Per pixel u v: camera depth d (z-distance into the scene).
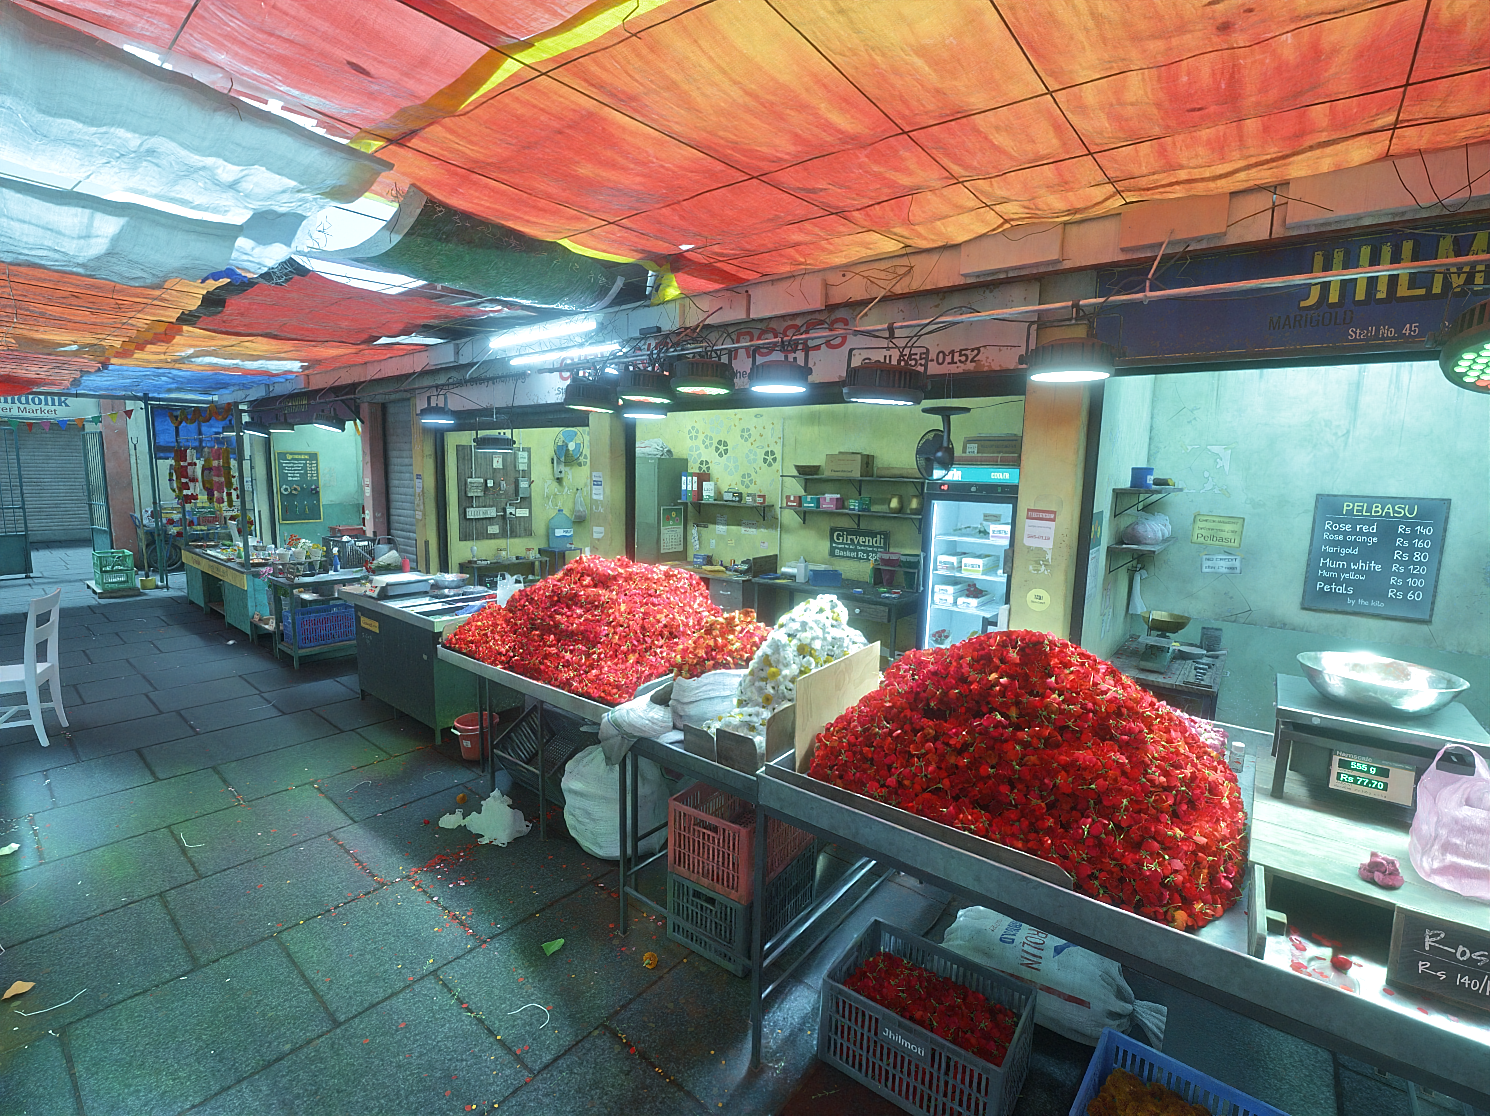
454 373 5.686
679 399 4.307
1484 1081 0.974
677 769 2.261
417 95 1.511
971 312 2.891
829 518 6.266
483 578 6.605
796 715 1.963
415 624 4.117
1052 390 2.743
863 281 2.864
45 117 1.484
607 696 2.751
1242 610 3.918
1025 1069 1.942
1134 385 3.558
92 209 1.976
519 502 7.096
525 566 7.249
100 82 1.385
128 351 5.064
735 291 3.301
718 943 2.228
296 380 7.106
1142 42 1.218
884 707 1.822
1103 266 2.285
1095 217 2.269
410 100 1.547
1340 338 2.136
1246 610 3.905
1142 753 1.529
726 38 1.280
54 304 3.579
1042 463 2.794
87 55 1.310
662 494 7.088
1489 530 3.230
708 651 2.490
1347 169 1.828
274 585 5.844
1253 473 3.825
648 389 2.991
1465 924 1.141
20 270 3.009
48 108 1.440
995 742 1.606
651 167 1.908
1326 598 3.653
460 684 4.315
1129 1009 2.065
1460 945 1.143
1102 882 1.367
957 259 2.601
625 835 2.497
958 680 1.762
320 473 10.222
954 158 1.810
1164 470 4.108
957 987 2.041
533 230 2.408
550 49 1.356
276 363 5.516
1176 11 1.118
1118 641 4.003
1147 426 4.041
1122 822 1.424
